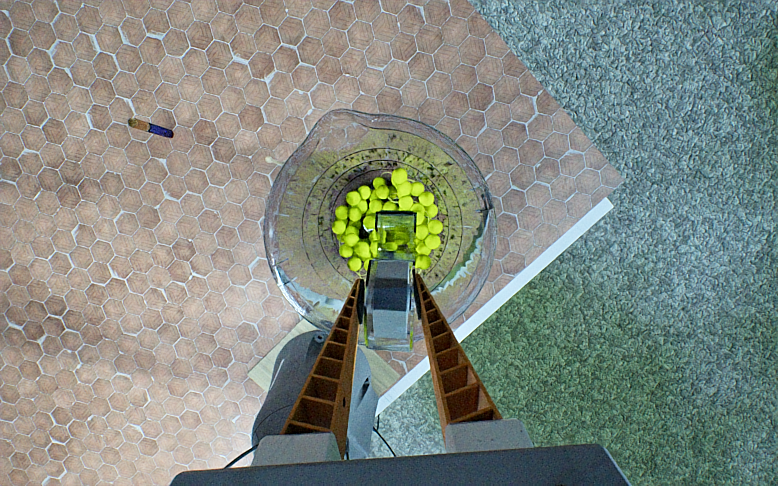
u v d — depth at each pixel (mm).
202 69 576
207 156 600
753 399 1574
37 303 656
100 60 577
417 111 579
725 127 1374
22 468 722
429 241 508
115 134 598
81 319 660
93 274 643
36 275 647
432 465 63
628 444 1630
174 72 577
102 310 656
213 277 638
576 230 609
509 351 1563
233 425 692
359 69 569
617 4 1308
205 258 633
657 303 1507
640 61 1340
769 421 1591
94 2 562
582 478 58
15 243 637
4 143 605
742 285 1484
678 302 1504
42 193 619
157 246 631
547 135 580
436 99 574
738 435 1607
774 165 1395
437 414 1628
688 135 1383
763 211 1427
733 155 1392
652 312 1515
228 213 617
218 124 590
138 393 685
